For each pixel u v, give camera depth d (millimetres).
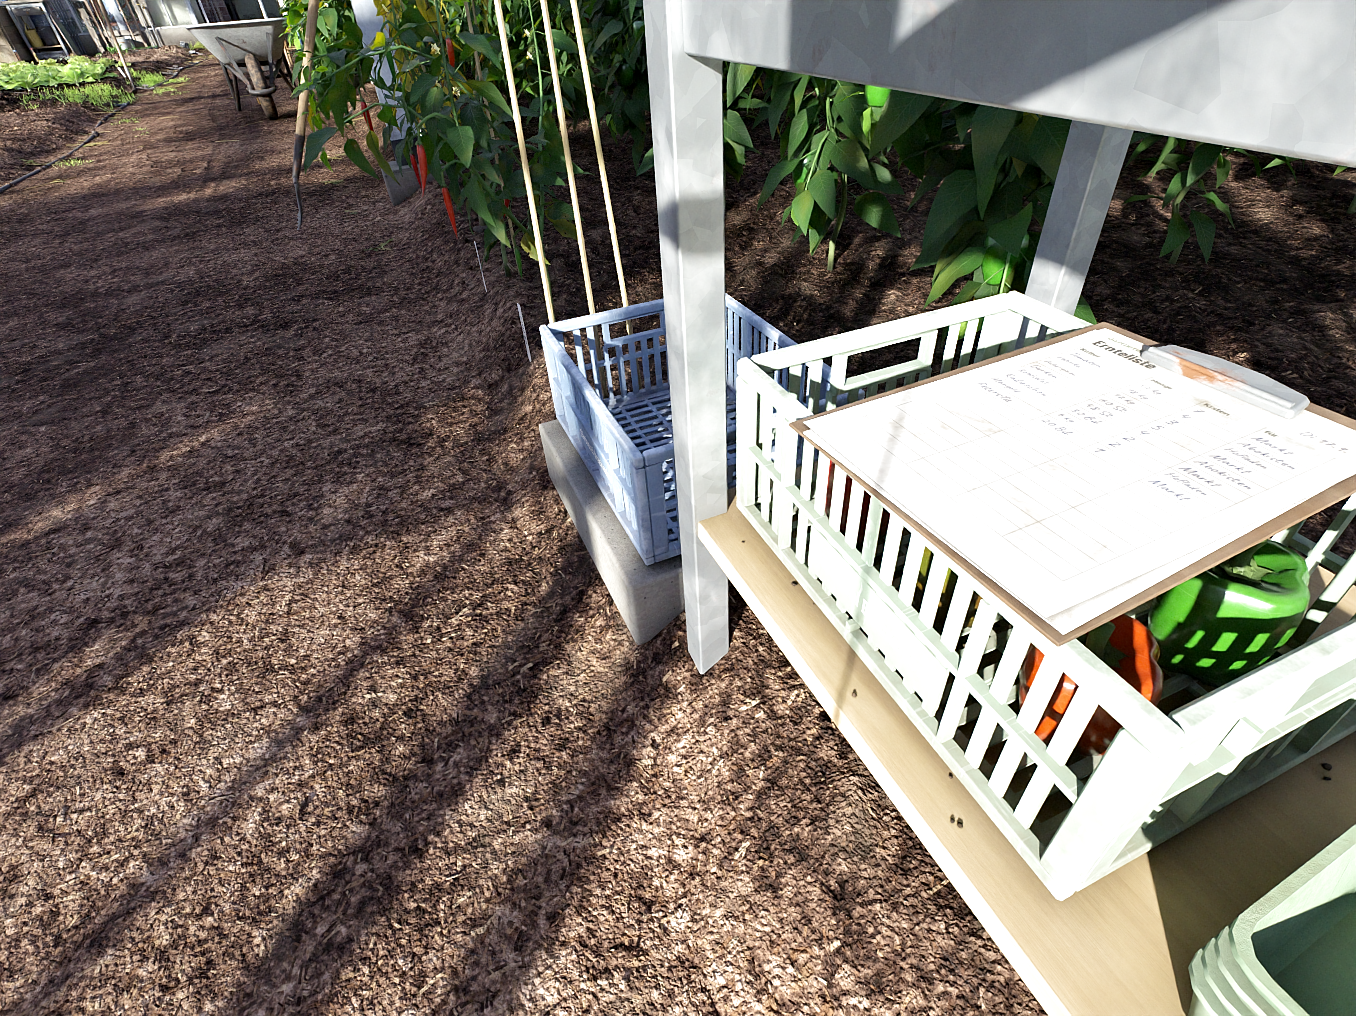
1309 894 310
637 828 739
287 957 656
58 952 672
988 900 393
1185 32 180
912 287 1632
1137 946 371
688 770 766
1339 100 156
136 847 749
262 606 1035
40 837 763
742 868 670
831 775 691
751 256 1878
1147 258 1708
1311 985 319
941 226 1076
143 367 1723
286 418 1481
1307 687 323
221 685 921
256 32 4676
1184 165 2344
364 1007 622
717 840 698
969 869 406
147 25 11973
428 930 670
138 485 1311
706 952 635
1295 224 1817
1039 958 369
